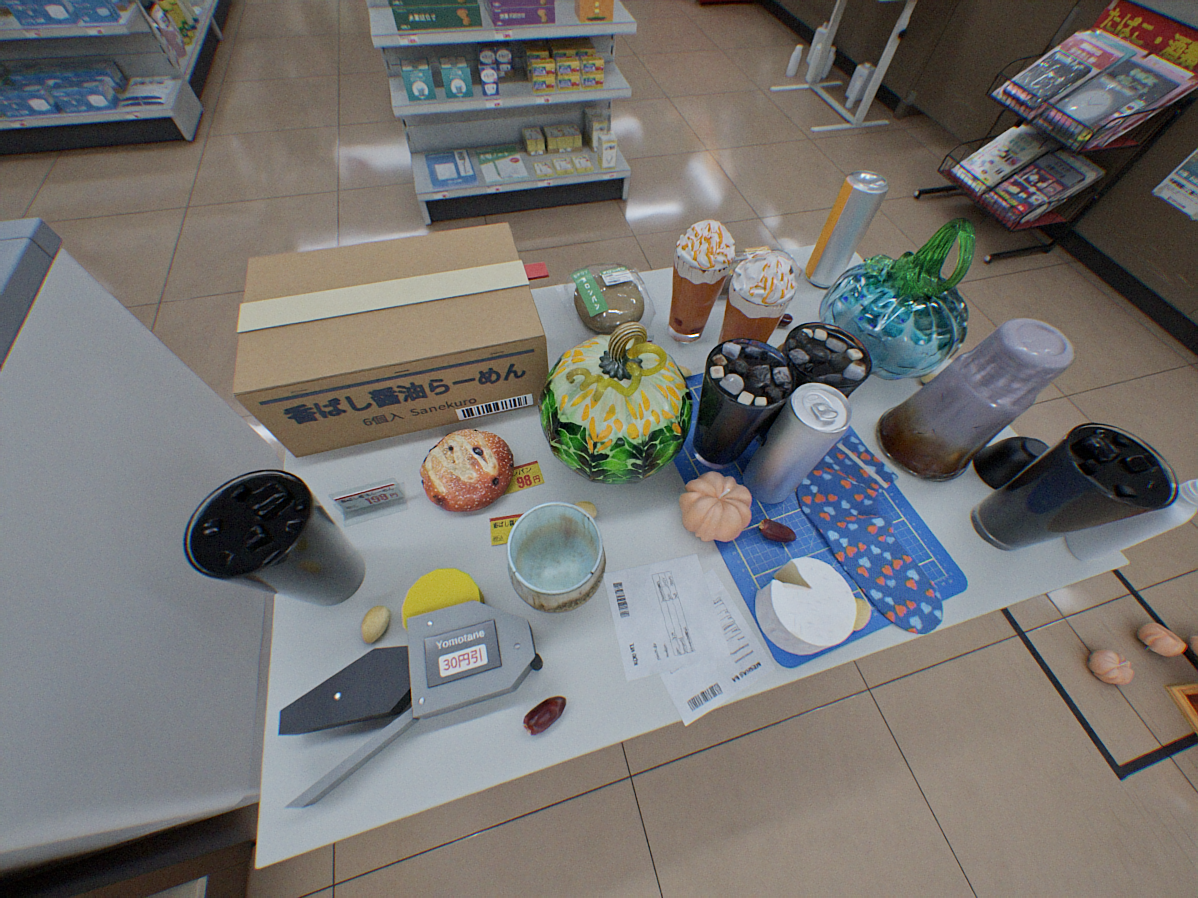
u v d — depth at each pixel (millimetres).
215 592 761
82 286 637
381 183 2159
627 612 476
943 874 955
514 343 508
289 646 447
